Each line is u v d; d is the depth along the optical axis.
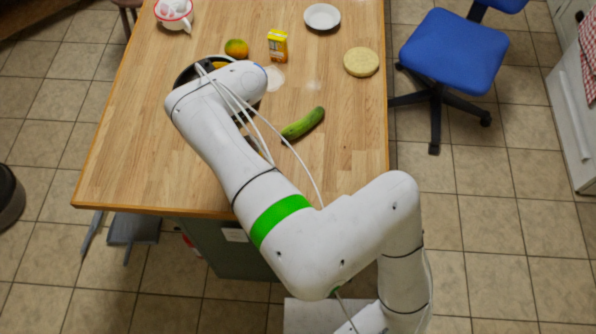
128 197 1.155
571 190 2.171
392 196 0.704
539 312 1.877
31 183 2.193
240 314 1.877
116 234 2.054
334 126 1.267
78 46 2.665
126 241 1.991
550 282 1.942
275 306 1.895
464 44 1.937
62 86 2.508
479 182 2.193
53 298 1.910
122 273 1.965
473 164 2.245
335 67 1.379
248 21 1.483
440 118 2.252
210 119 0.811
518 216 2.101
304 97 1.320
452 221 2.088
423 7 2.829
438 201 2.141
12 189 1.972
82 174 1.189
